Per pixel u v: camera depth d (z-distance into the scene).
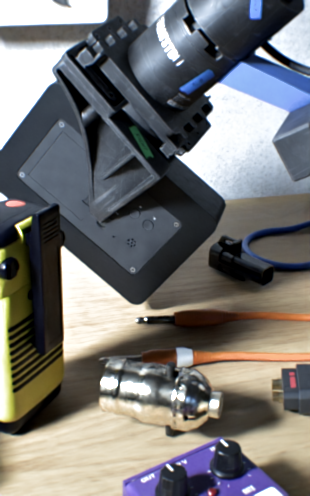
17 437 0.485
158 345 0.579
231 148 0.821
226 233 0.753
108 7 0.689
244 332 0.597
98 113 0.513
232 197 0.847
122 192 0.558
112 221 0.583
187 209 0.565
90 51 0.501
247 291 0.654
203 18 0.480
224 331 0.598
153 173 0.520
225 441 0.409
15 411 0.471
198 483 0.401
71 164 0.572
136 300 0.607
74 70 0.504
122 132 0.515
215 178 0.831
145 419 0.467
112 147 0.543
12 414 0.471
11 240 0.429
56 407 0.512
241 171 0.836
